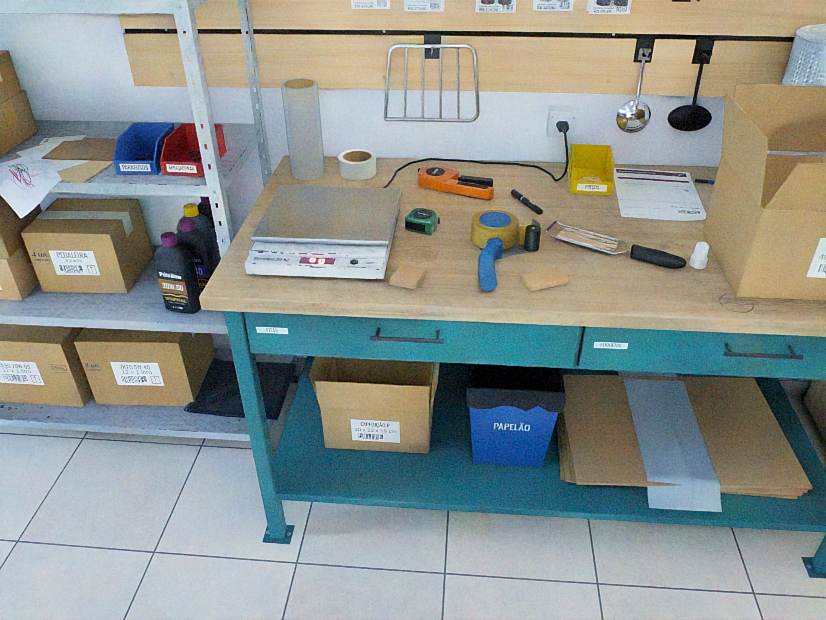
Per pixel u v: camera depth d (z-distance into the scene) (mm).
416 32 1835
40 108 2055
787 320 1357
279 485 1883
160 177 1700
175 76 1941
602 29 1773
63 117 2066
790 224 1322
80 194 2214
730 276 1459
